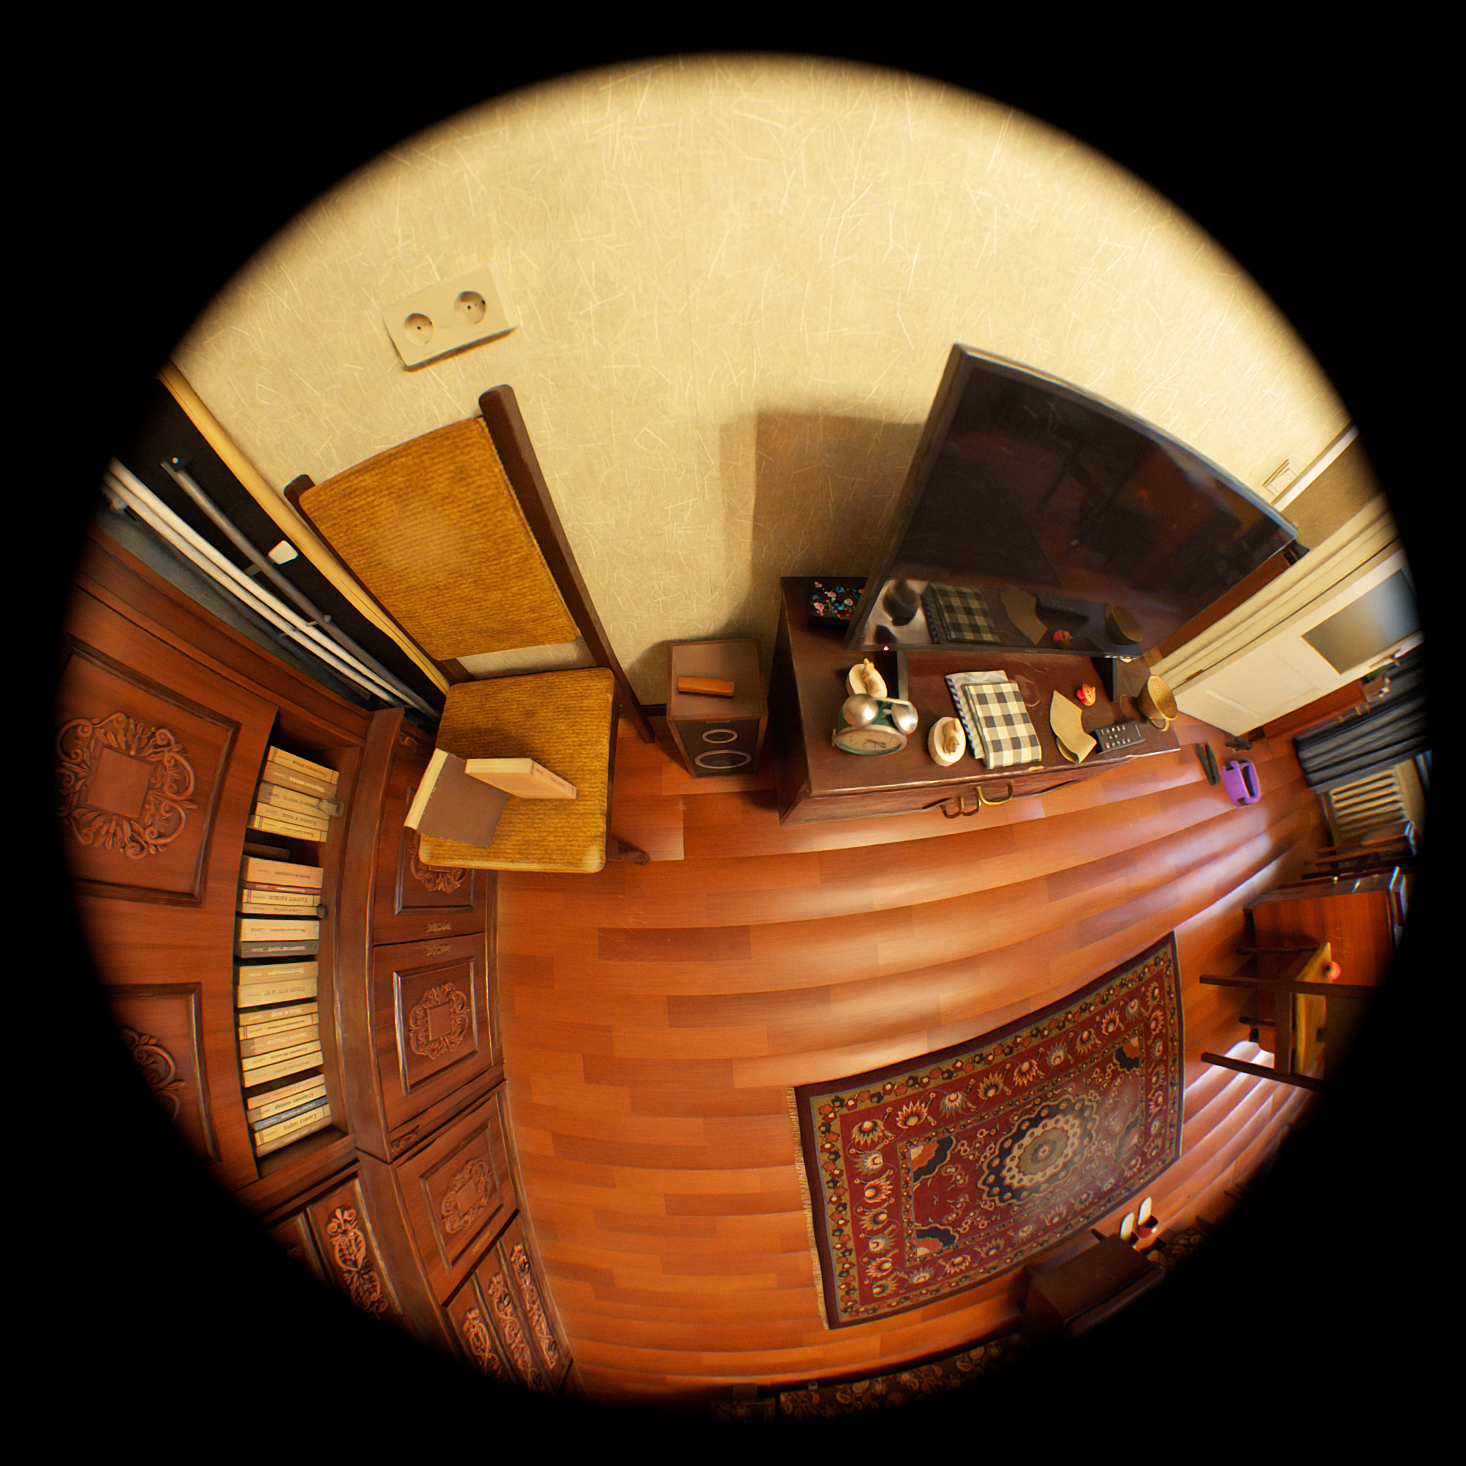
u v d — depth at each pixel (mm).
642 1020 908
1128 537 302
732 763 1073
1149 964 874
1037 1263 432
